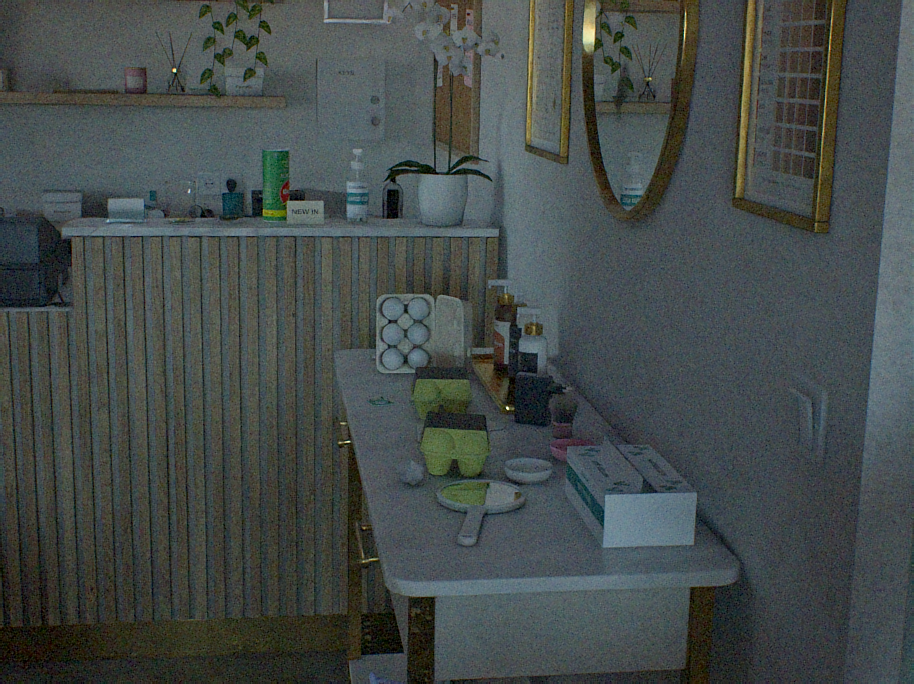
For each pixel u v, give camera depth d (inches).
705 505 71.71
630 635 65.28
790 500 60.04
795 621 59.60
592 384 96.32
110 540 130.07
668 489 66.93
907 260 51.21
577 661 65.16
